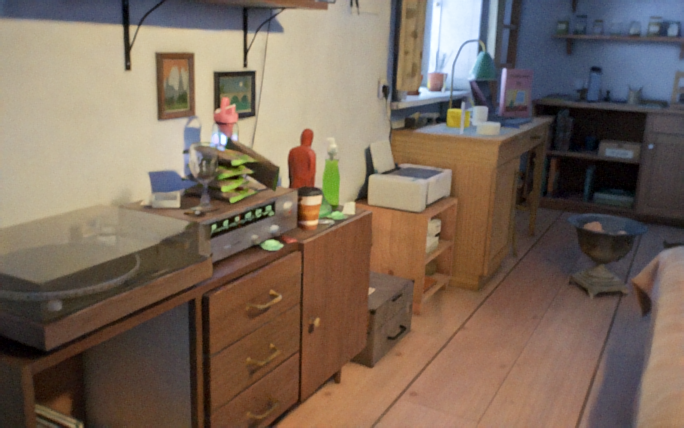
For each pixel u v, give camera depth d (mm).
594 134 4964
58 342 1101
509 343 2635
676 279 1937
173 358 1499
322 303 1924
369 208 2865
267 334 1677
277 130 2325
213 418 1520
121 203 1723
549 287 3276
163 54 1751
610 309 3025
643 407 1245
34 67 1438
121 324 1240
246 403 1637
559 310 2991
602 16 4791
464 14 4058
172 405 1533
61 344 1139
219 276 1499
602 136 4941
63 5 1479
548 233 4245
